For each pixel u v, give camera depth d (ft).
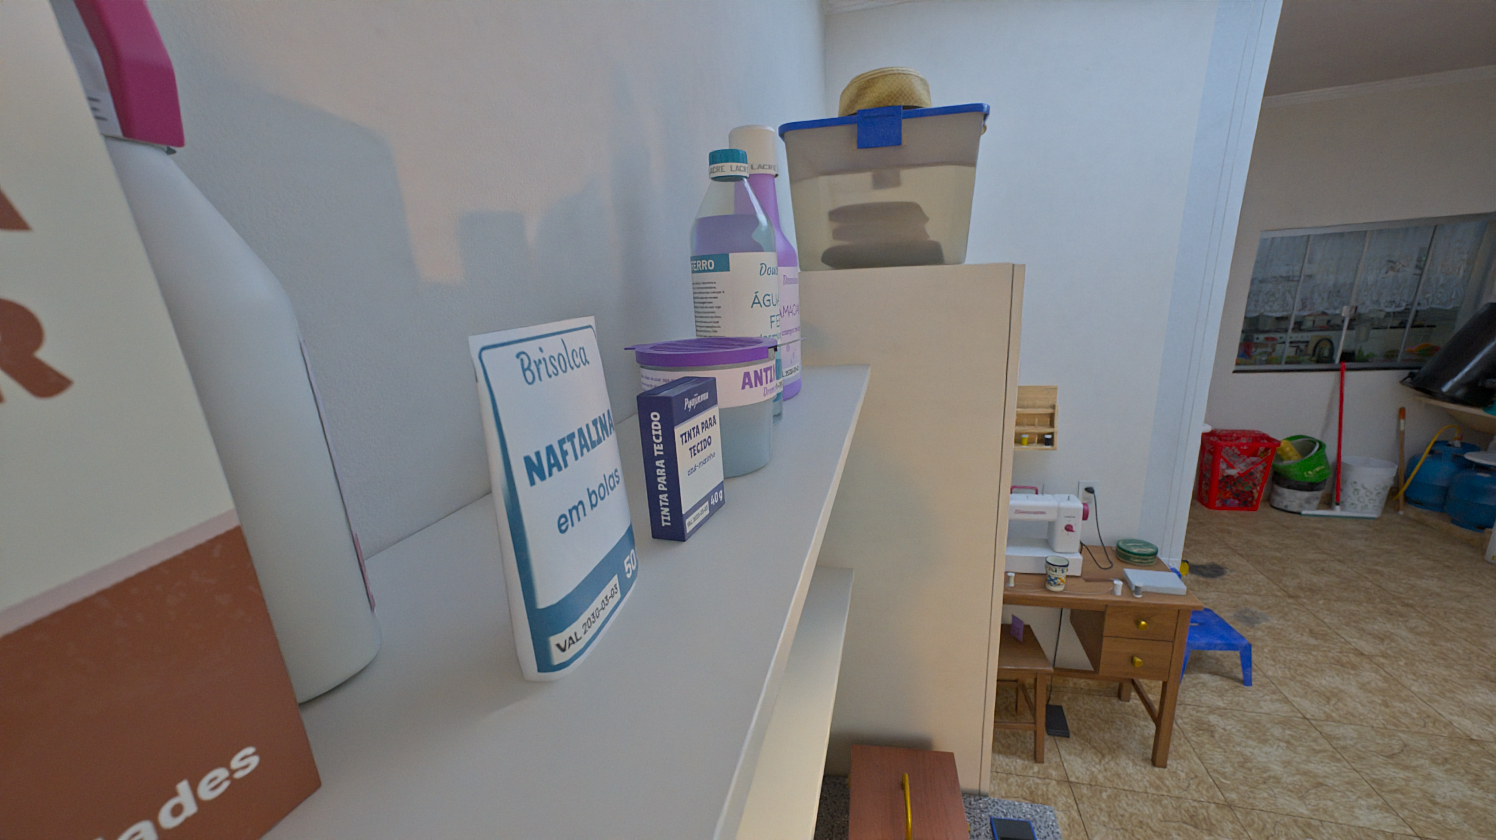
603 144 1.926
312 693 0.694
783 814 1.885
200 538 0.480
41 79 0.400
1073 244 7.415
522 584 0.682
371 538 1.095
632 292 2.152
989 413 3.239
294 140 0.956
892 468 3.442
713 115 3.044
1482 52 11.504
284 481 0.648
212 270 0.594
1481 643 9.803
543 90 1.602
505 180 1.452
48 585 0.405
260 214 0.906
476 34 1.353
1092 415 7.933
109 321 0.428
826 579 3.341
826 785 4.035
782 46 4.760
